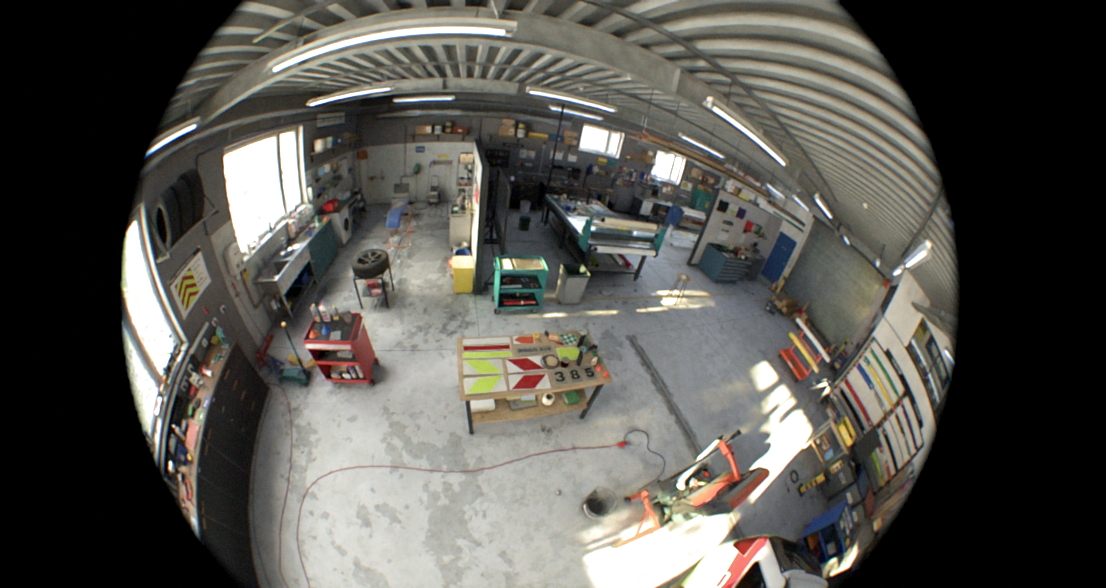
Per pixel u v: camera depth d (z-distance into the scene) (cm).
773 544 70.0
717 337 454.7
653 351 400.0
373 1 57.1
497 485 211.9
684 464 243.4
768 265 810.6
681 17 73.7
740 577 59.0
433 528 160.7
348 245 512.5
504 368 231.6
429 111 573.1
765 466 224.3
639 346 405.4
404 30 71.3
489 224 642.5
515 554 154.9
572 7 98.2
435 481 201.1
